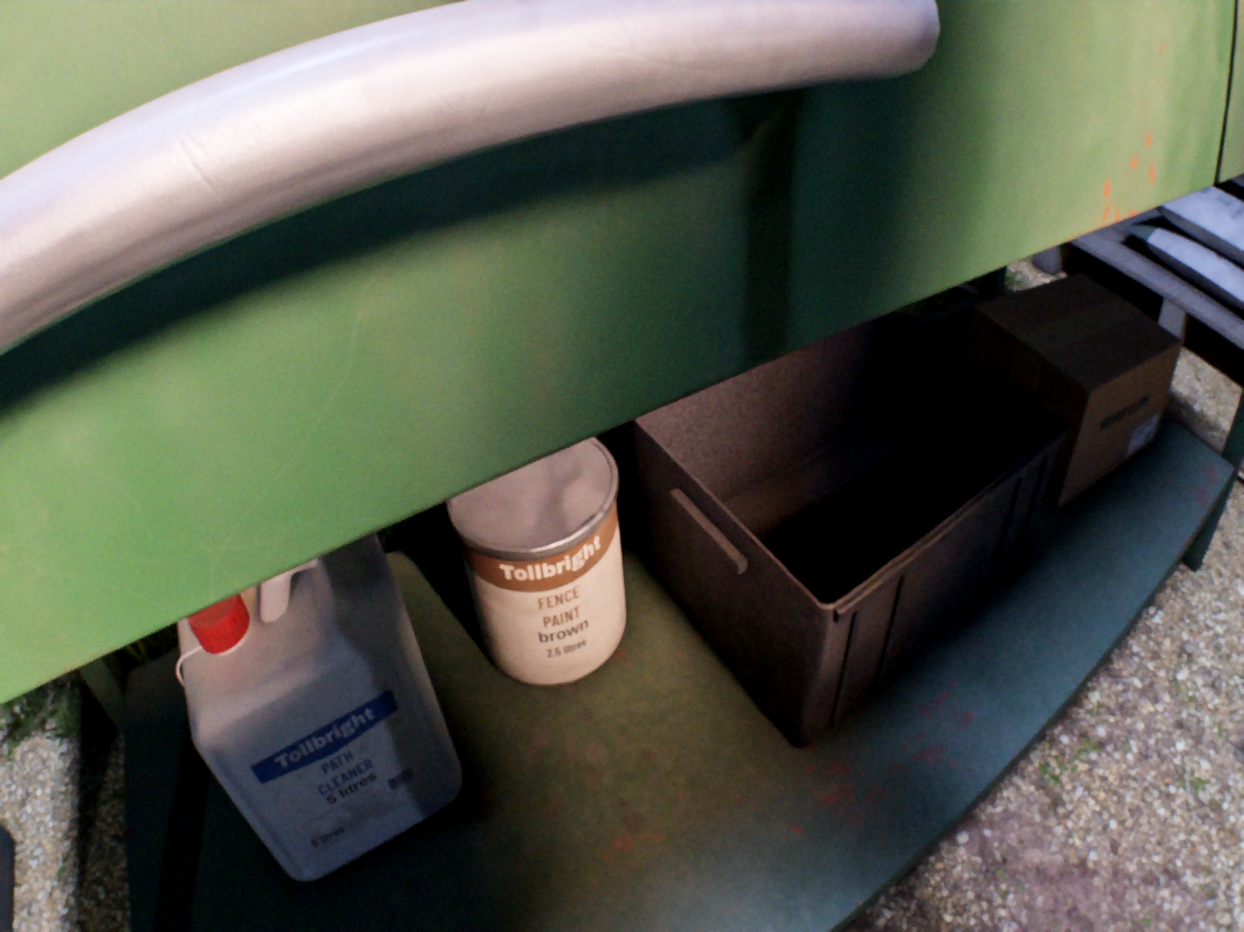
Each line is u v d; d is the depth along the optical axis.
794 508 0.864
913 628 0.643
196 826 0.590
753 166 0.117
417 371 0.104
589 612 0.673
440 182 0.093
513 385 0.114
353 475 0.106
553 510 0.643
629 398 0.127
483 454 0.117
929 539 0.570
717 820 0.587
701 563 0.690
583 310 0.114
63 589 0.086
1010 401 0.734
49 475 0.079
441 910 0.539
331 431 0.101
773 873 0.544
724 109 0.109
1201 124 0.215
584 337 0.116
